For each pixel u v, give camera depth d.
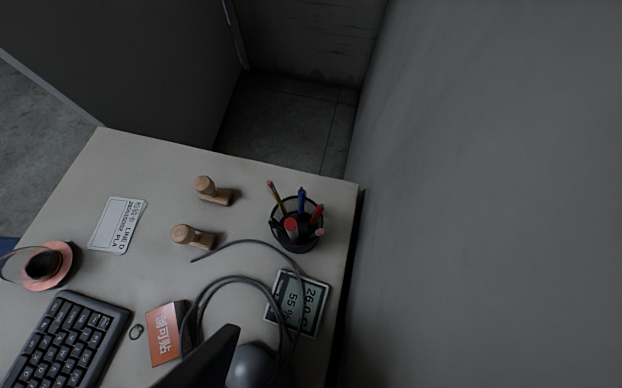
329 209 0.439
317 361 0.351
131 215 0.434
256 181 0.461
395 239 0.245
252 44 1.390
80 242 0.419
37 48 0.498
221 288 0.390
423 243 0.181
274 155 1.327
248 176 0.465
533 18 0.119
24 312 0.378
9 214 1.208
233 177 0.465
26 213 1.210
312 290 0.368
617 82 0.075
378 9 1.056
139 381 0.344
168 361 0.352
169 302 0.382
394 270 0.228
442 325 0.135
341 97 1.479
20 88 1.524
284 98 1.479
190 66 1.022
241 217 0.434
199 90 1.119
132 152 0.487
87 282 0.394
